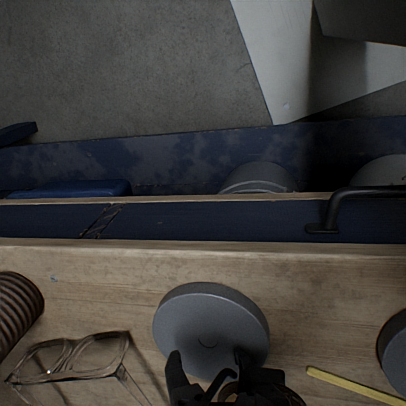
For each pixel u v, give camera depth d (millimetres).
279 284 274
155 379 364
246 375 233
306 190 929
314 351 294
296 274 267
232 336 288
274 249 269
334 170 888
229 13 975
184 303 286
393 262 242
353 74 949
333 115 1017
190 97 1103
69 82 1188
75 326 361
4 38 1182
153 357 350
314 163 893
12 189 1196
